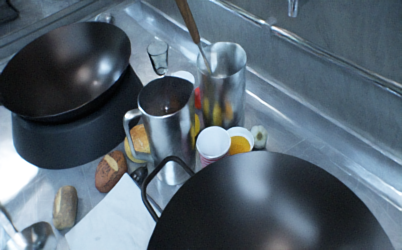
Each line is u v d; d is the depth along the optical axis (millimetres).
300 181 653
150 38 1259
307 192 645
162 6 1362
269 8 941
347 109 881
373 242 558
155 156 785
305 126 1001
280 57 983
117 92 933
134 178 835
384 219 729
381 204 751
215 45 892
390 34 724
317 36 860
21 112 892
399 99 767
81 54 1082
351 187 784
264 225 659
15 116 908
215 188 663
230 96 830
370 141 865
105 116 895
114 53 1047
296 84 979
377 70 777
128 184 801
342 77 853
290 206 655
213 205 657
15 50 1231
